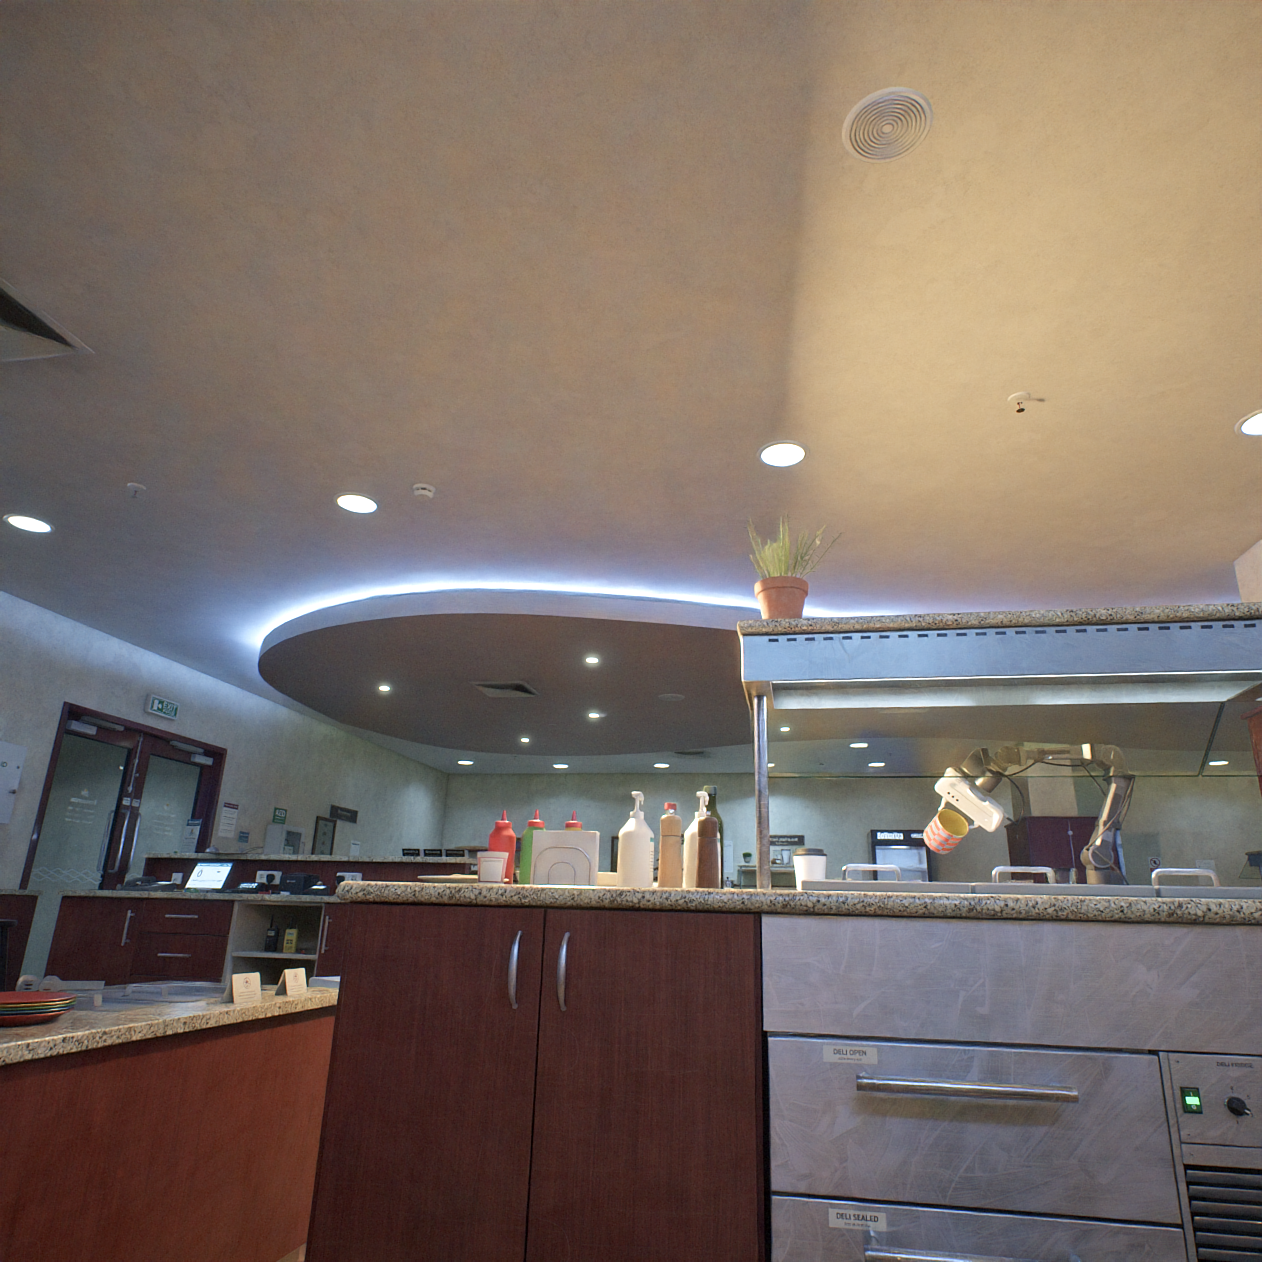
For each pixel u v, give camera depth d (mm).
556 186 2393
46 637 5996
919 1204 1397
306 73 2089
